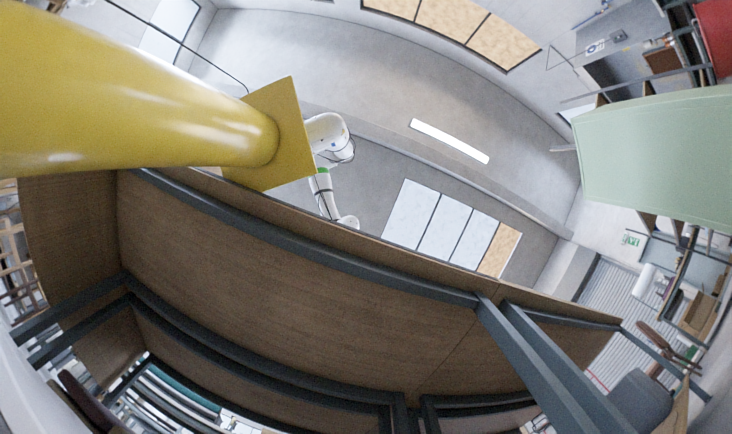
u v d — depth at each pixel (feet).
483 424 2.504
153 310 1.802
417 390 2.004
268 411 2.262
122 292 1.675
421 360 1.845
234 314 1.720
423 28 9.636
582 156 2.015
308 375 1.876
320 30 11.013
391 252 1.539
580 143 1.962
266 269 1.583
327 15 10.521
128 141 0.363
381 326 1.713
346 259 1.411
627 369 4.217
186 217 1.481
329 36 11.162
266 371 1.719
